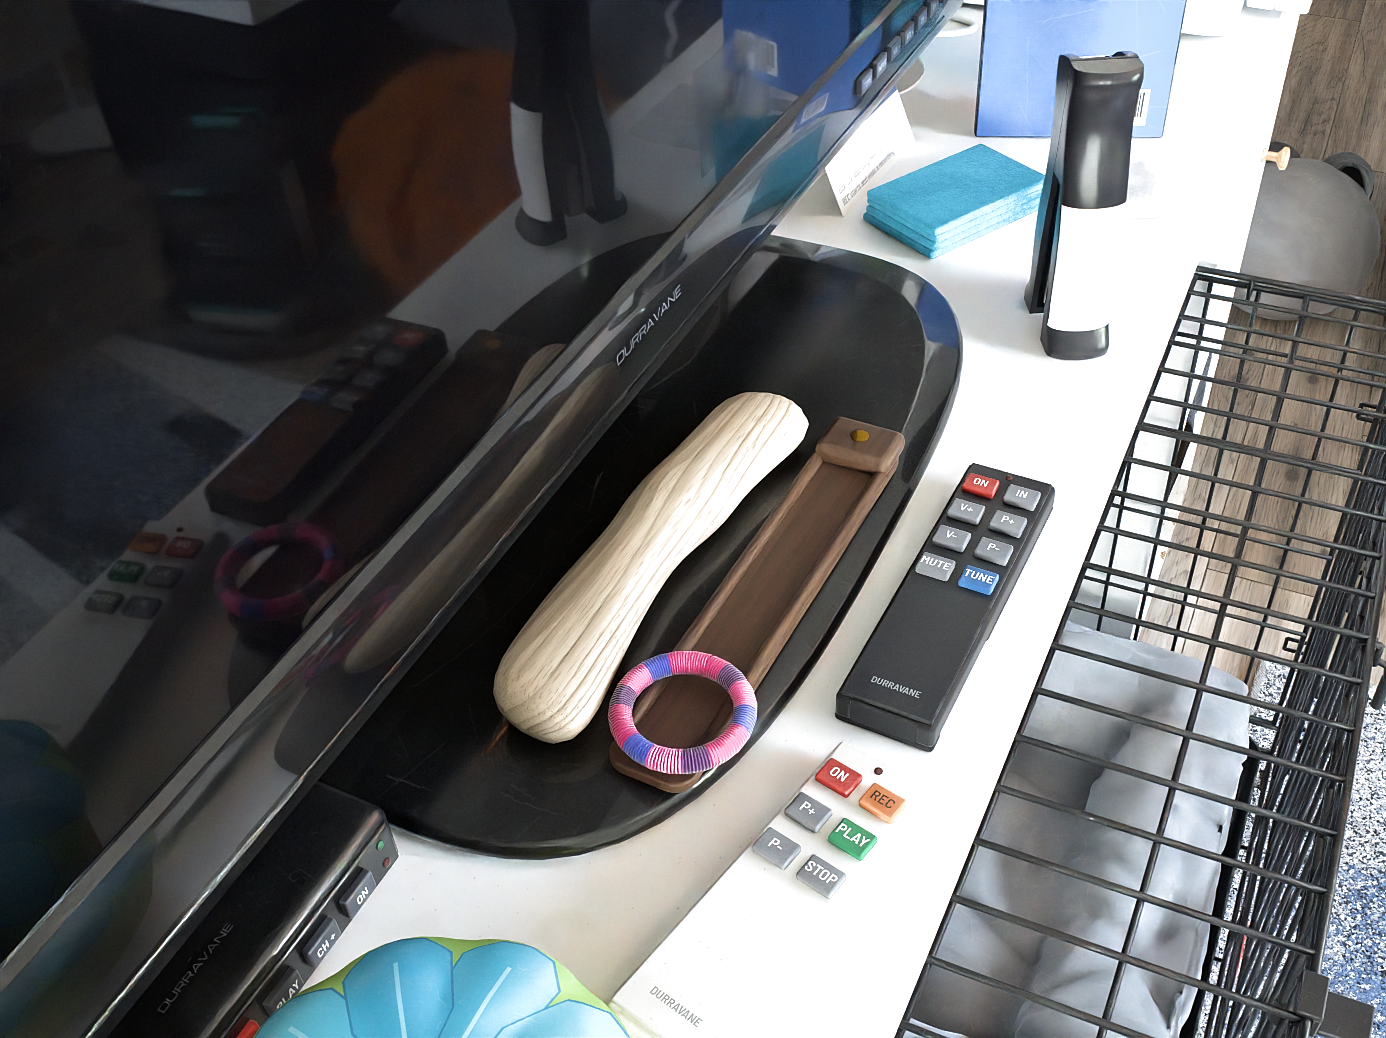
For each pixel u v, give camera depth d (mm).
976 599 614
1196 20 1074
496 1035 417
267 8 388
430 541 535
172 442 400
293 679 478
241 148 394
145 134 360
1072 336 766
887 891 525
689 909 524
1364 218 2046
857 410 723
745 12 684
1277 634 1692
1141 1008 1179
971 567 624
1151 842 1294
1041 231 768
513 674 561
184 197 379
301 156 418
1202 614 1724
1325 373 1058
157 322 382
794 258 839
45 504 362
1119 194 715
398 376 496
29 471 354
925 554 632
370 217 457
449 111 481
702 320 793
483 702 586
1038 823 1400
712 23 653
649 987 481
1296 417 2006
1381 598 875
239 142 392
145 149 361
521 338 569
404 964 439
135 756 421
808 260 837
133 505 392
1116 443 719
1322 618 1310
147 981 444
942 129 992
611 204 609
